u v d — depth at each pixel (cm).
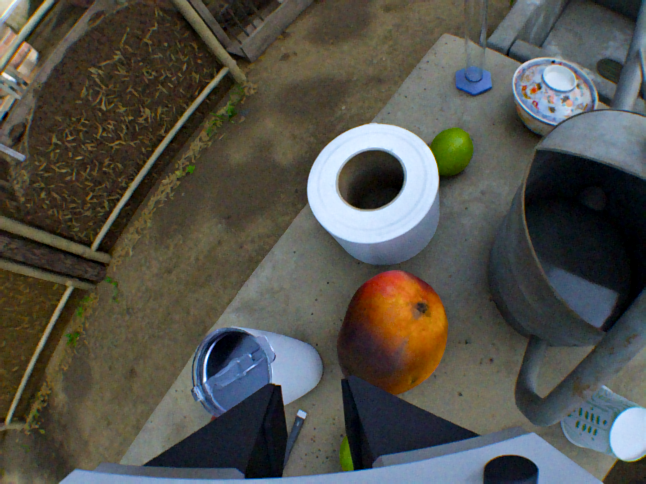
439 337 32.3
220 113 156.4
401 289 33.4
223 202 141.1
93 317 151.9
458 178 45.8
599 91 58.3
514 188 42.8
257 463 6.8
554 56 63.6
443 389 39.3
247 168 141.8
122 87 118.7
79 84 104.2
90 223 141.1
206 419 48.4
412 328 31.5
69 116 108.1
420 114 50.4
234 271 130.2
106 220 147.3
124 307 145.4
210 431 7.6
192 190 149.2
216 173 147.2
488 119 46.6
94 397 139.1
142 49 115.3
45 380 155.6
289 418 44.5
